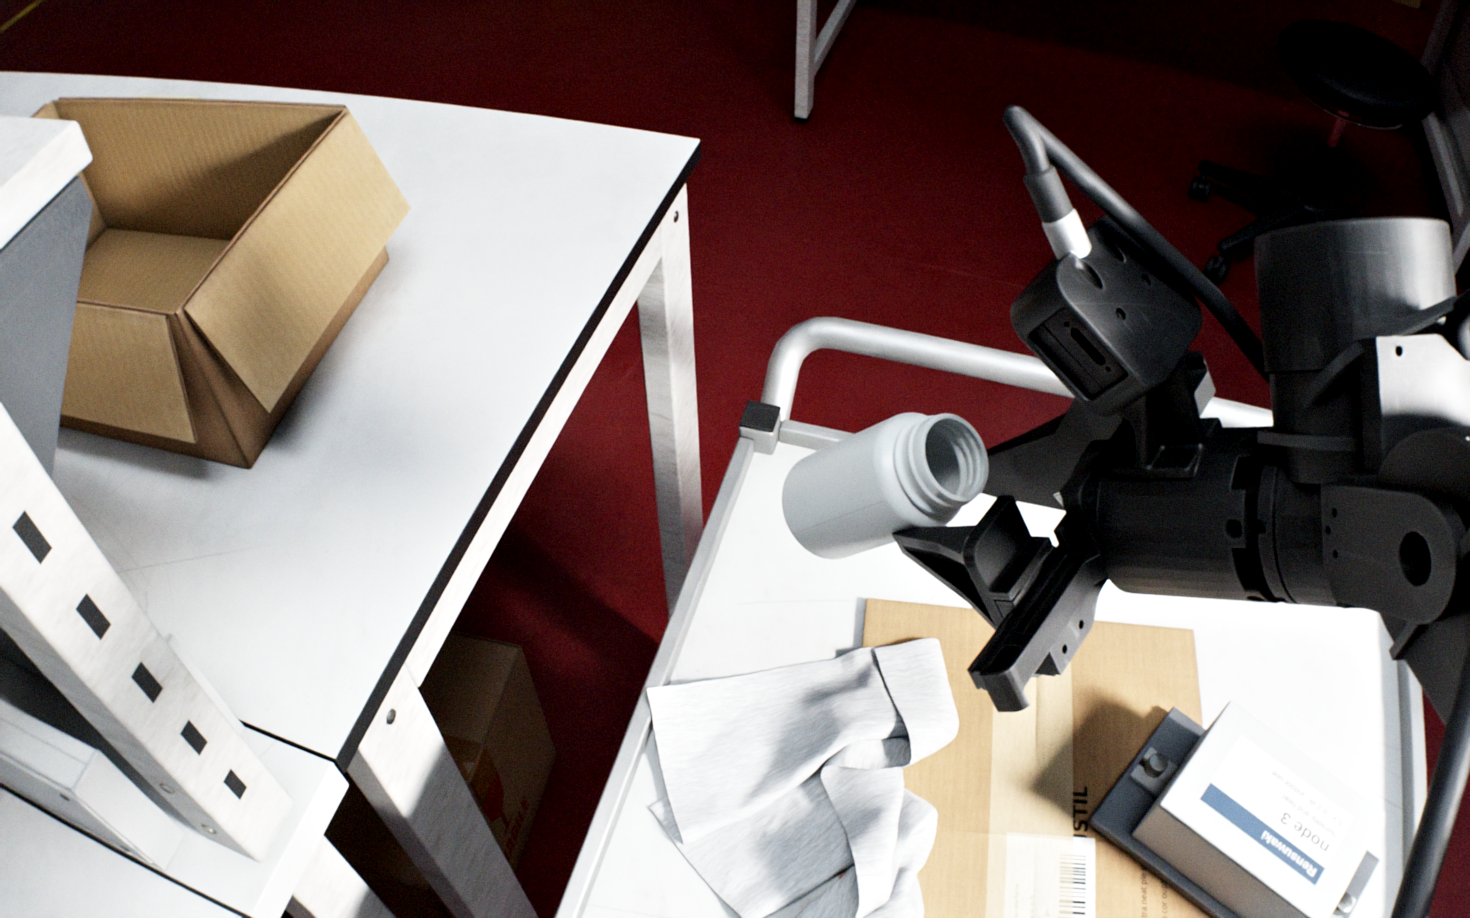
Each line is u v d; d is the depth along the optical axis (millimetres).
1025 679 336
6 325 349
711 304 2124
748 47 2767
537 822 1476
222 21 3064
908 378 1989
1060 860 569
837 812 581
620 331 2083
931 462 460
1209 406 730
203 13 3118
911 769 608
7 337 351
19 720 469
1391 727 611
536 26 2884
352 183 719
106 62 2967
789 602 687
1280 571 305
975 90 2623
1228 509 313
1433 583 221
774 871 572
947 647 658
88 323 606
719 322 2092
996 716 627
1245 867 507
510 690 1289
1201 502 320
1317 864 505
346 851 1143
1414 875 168
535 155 914
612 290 811
